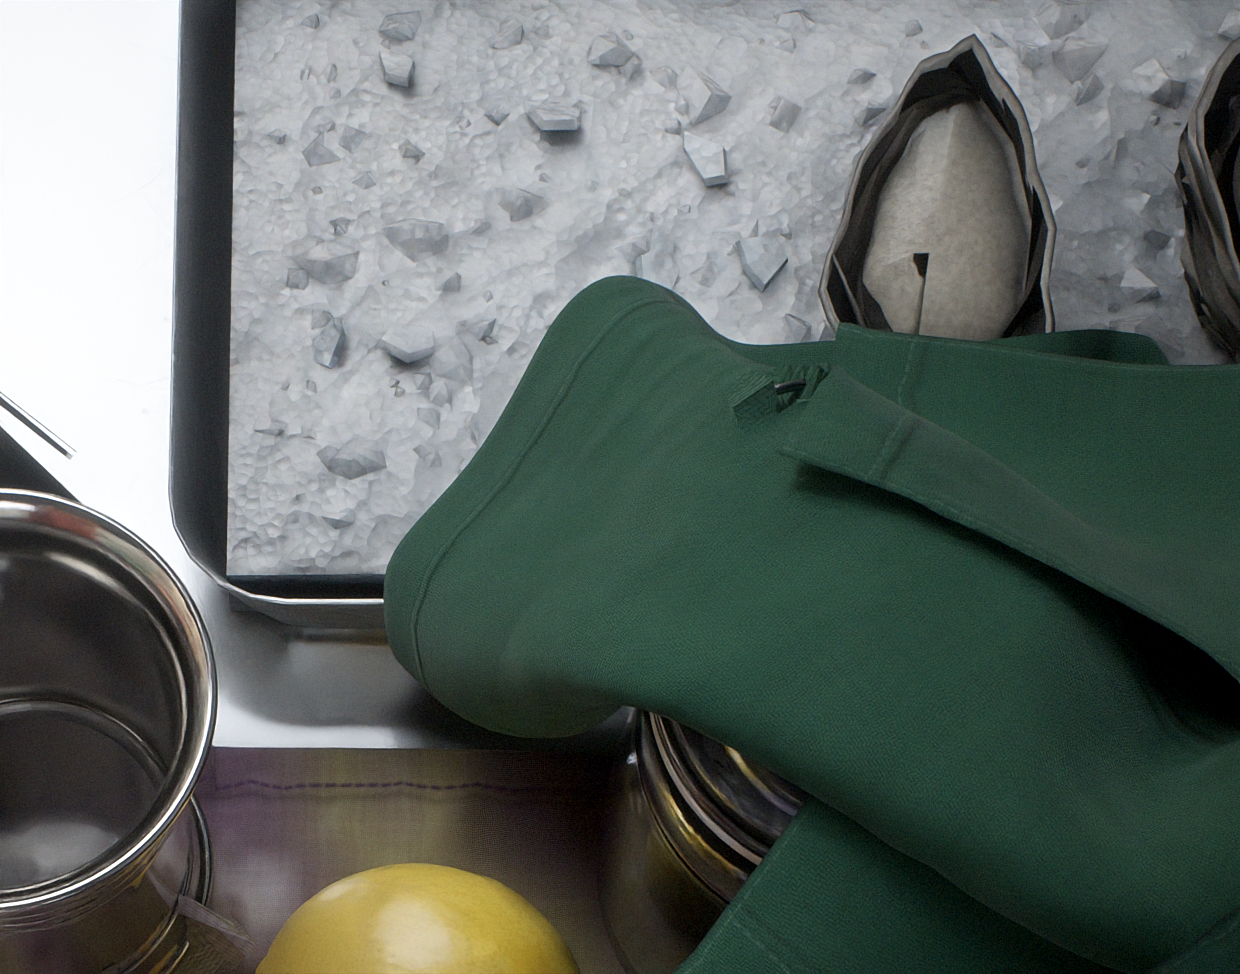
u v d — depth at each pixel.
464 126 0.709
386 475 0.680
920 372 0.665
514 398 0.653
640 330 0.631
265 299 0.697
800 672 0.547
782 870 0.551
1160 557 0.593
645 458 0.595
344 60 0.714
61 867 0.657
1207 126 0.669
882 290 0.677
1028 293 0.671
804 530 0.563
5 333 0.719
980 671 0.544
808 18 0.719
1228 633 0.553
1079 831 0.531
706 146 0.704
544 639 0.581
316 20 0.717
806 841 0.551
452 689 0.630
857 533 0.561
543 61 0.715
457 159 0.706
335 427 0.685
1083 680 0.549
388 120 0.709
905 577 0.554
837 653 0.547
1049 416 0.658
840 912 0.549
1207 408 0.653
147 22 0.745
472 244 0.699
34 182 0.731
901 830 0.539
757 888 0.552
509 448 0.646
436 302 0.695
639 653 0.556
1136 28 0.719
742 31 0.719
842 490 0.567
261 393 0.689
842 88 0.711
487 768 0.686
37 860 0.658
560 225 0.701
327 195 0.703
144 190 0.731
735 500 0.569
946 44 0.716
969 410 0.660
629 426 0.610
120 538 0.593
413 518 0.678
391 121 0.708
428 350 0.689
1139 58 0.715
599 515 0.595
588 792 0.684
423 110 0.710
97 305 0.721
